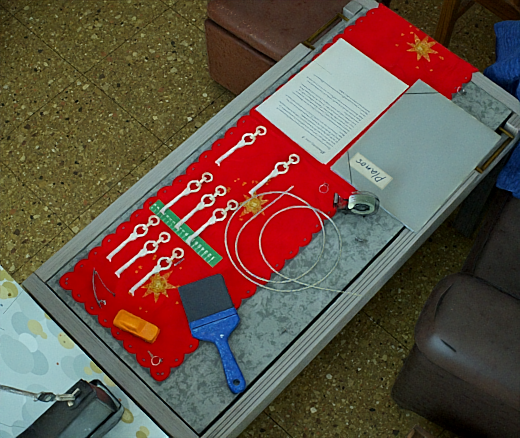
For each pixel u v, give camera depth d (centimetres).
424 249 237.5
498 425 178.0
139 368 160.5
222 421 155.5
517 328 159.0
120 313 163.4
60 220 243.1
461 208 230.1
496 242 187.9
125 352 162.0
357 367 221.6
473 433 191.6
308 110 187.5
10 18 280.1
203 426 155.1
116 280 169.0
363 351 223.6
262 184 178.6
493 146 182.5
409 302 230.0
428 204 175.6
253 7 229.1
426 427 213.6
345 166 179.9
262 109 187.2
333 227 174.2
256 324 164.5
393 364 221.8
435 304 164.3
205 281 166.8
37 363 151.7
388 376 220.3
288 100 188.8
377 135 183.6
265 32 225.3
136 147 254.5
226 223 174.8
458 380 169.5
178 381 159.2
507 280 183.2
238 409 156.5
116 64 269.6
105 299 167.1
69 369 151.2
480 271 184.7
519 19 227.6
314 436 213.0
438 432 212.9
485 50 271.1
